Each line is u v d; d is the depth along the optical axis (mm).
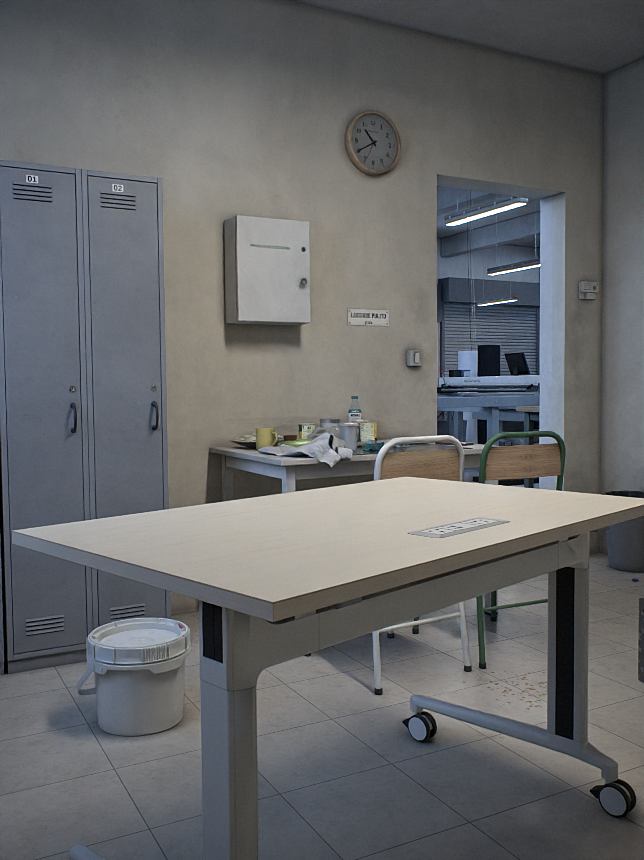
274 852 1744
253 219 3527
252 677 1172
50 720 2451
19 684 2753
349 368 3961
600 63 4498
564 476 4661
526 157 4427
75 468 2923
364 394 4007
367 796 1978
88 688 2710
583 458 4725
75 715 2487
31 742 2300
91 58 3325
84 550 1343
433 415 4209
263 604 1021
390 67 3997
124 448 3003
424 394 4176
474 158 4262
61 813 1914
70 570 2930
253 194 3685
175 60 3490
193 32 3522
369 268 3990
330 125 3855
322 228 3858
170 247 3514
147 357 3029
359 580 1122
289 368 3808
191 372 3583
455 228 18447
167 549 1344
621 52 4351
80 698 2623
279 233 3588
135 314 3001
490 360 11745
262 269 3557
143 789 2024
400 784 2036
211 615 1181
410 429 4145
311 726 2389
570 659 1931
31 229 2817
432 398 4201
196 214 3563
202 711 1206
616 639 3171
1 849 1766
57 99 3269
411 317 4118
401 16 3900
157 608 3089
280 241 3592
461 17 3917
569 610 1927
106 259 2943
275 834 1814
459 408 8173
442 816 1883
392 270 4053
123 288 2976
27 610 2866
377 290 4017
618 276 4632
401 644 3137
